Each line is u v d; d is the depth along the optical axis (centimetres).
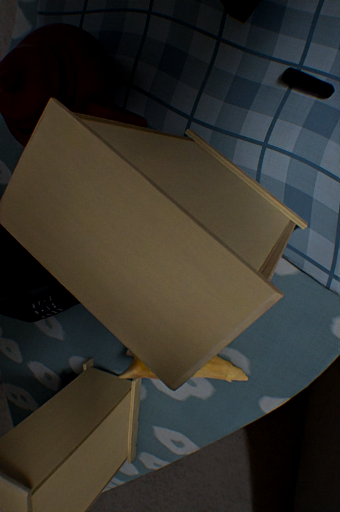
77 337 33.9
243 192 19.8
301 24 20.5
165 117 25.4
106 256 12.1
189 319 11.4
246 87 22.9
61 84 21.0
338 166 21.8
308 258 23.8
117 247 11.8
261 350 26.8
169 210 10.7
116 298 12.4
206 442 30.9
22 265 25.0
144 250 11.4
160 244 11.1
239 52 22.4
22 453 21.9
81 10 26.0
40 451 22.4
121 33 25.2
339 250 22.9
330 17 19.8
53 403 27.6
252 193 21.3
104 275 12.4
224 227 12.5
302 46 20.8
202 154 21.4
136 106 26.2
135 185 11.0
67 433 24.5
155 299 11.8
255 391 27.7
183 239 10.8
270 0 20.8
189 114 24.7
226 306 10.8
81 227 12.2
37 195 12.7
